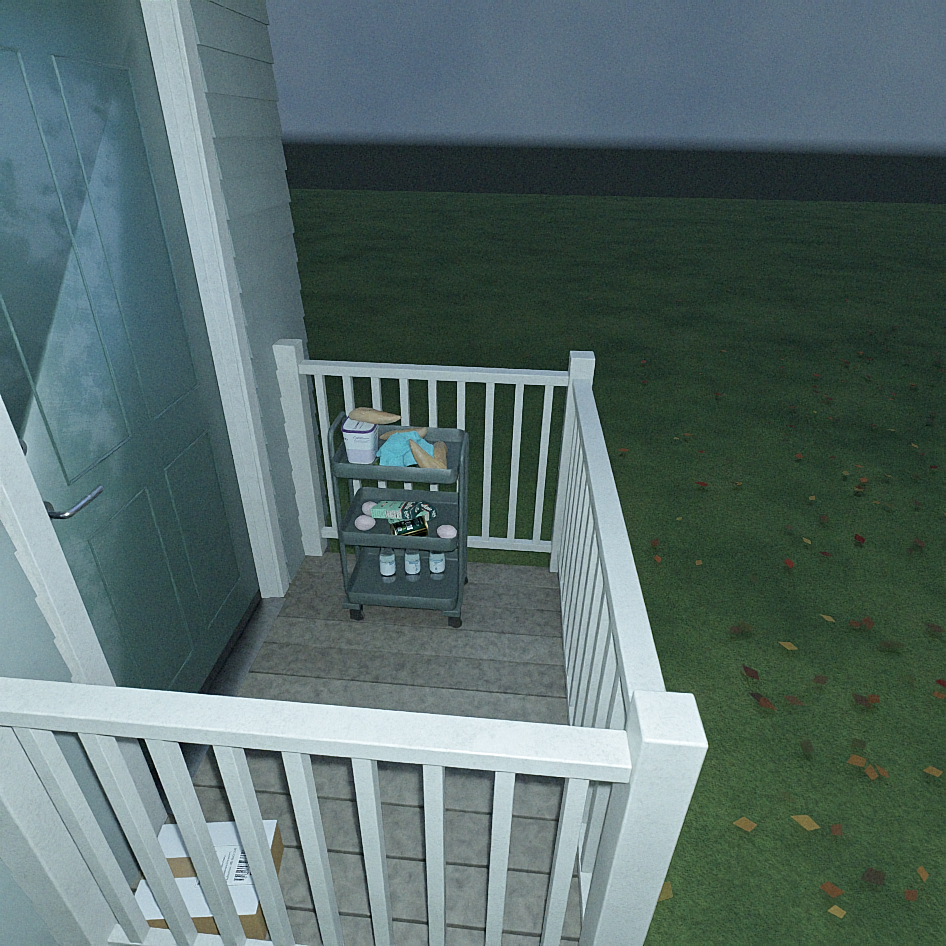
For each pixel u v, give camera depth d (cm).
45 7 124.6
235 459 220.0
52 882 117.9
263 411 223.3
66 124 132.0
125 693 97.2
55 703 95.3
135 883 157.2
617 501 150.1
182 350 182.8
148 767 161.4
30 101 122.1
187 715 93.7
